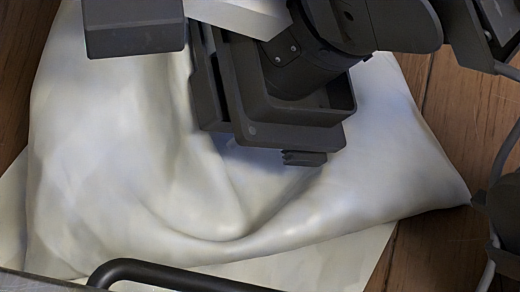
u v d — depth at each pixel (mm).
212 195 841
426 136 875
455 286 877
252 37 778
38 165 851
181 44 728
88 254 836
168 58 833
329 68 783
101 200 828
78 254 838
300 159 826
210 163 835
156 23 707
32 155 857
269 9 760
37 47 942
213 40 812
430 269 881
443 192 871
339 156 850
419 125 877
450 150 913
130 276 659
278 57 785
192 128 830
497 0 642
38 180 850
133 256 829
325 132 821
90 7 707
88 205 830
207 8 740
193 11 741
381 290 876
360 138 853
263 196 873
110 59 868
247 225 853
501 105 925
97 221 828
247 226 853
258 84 782
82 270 845
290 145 804
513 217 735
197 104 815
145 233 820
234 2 743
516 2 647
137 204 831
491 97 927
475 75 934
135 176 850
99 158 842
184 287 656
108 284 658
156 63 860
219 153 874
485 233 891
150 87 862
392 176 852
